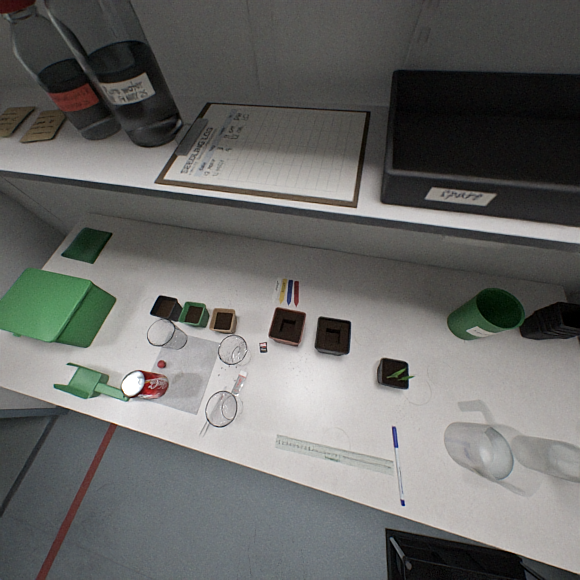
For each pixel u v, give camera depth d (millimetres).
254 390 673
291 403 652
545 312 611
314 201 326
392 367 617
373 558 1140
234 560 1171
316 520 1215
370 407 634
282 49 397
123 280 870
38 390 716
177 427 646
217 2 365
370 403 638
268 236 884
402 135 374
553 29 314
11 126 468
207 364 712
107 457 1404
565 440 574
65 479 1370
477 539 510
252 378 688
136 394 579
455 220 299
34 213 1180
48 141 444
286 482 1292
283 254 871
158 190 365
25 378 735
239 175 358
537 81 336
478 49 345
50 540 1255
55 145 437
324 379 673
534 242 286
